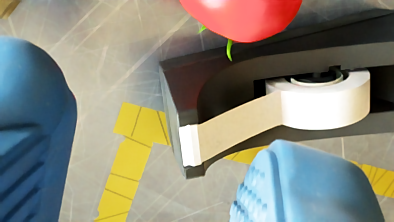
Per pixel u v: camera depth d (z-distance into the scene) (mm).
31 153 74
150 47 293
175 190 328
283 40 289
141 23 287
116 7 281
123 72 294
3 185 68
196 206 336
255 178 85
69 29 277
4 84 72
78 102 292
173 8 290
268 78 290
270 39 296
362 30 287
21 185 74
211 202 339
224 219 346
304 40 284
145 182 320
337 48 275
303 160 78
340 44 276
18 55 75
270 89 280
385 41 274
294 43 282
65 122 80
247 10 231
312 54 275
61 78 79
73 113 82
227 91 272
